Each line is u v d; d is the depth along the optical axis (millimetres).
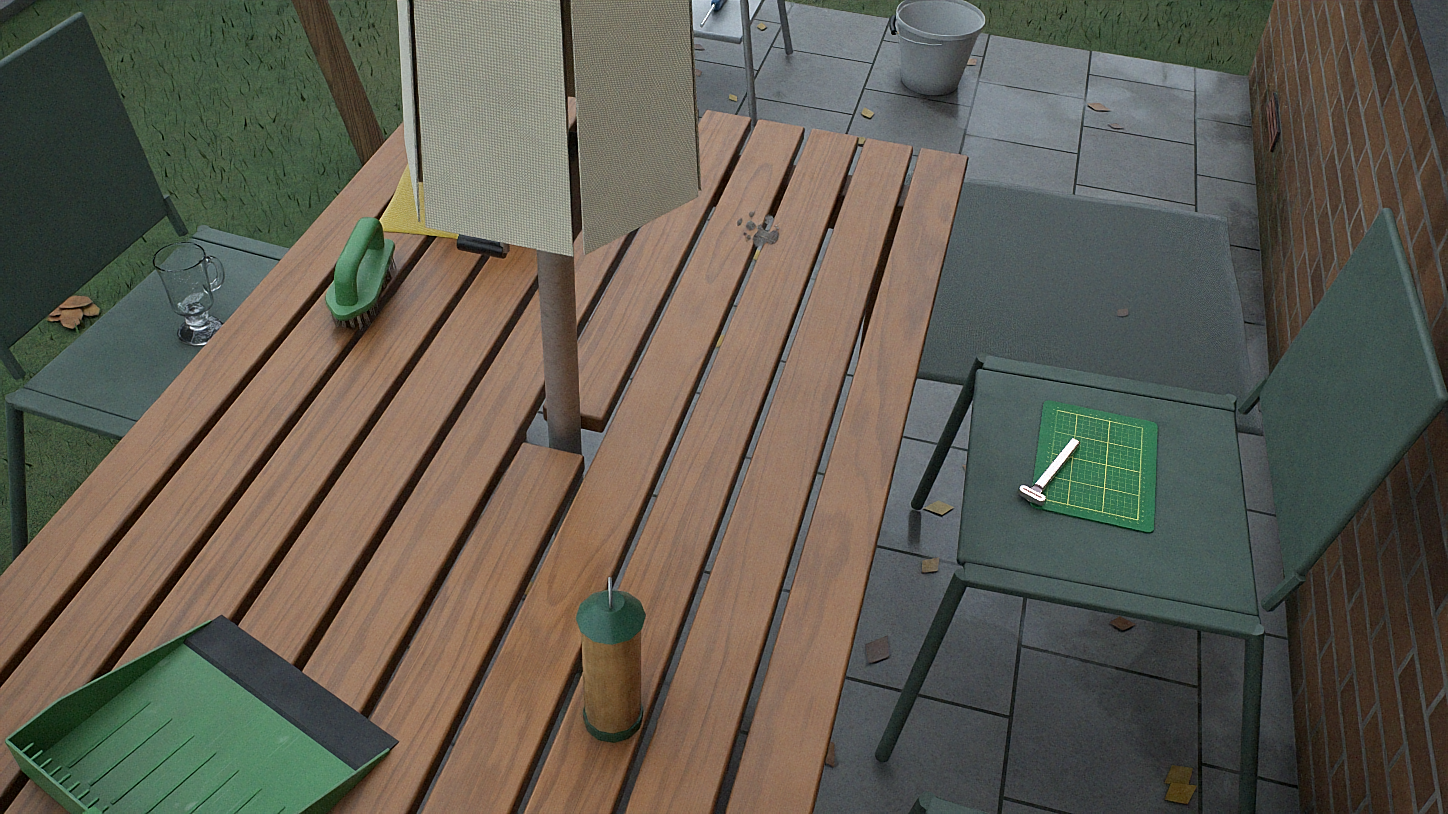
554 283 1331
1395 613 1797
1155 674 2192
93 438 2481
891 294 1714
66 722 1165
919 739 2077
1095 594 1769
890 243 1962
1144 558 1821
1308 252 2673
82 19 1998
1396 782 1673
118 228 2121
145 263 2885
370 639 1269
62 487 2386
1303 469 1775
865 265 1758
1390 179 2231
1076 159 3391
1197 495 1917
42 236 1982
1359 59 2596
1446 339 1823
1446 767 1539
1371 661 1848
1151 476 1938
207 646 1246
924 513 2440
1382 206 2244
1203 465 1965
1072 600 1761
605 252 1752
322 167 3198
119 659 1240
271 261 2225
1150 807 2007
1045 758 2062
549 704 1224
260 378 1536
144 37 3633
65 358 2020
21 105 1915
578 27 1029
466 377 1555
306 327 1608
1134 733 2104
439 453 1459
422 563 1342
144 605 1286
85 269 2068
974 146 3415
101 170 2072
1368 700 1828
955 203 1880
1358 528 2020
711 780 1173
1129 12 4043
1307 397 1830
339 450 1455
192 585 1307
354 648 1260
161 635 1261
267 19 3745
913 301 1705
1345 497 1633
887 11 3970
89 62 2022
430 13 1044
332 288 1610
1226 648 2240
